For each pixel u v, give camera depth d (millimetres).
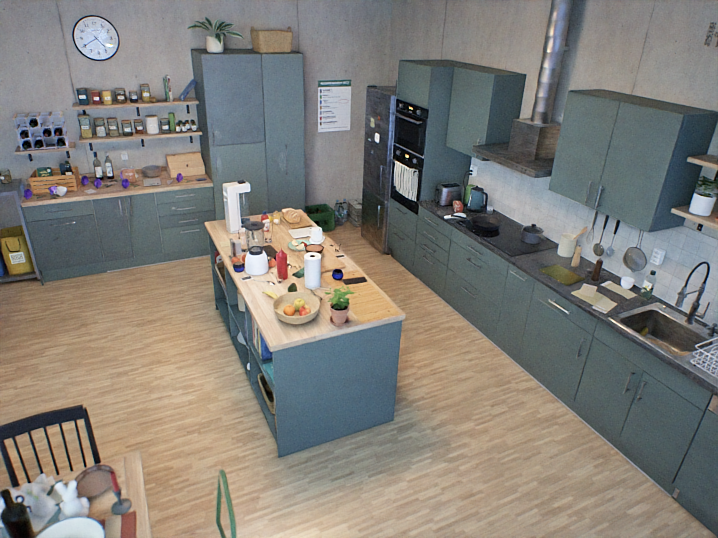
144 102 5318
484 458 3440
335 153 6701
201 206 5630
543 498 3169
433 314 5025
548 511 3087
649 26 3369
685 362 2957
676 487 3080
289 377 3129
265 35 5266
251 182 5742
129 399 3818
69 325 4636
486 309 4517
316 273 3519
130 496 2233
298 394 3220
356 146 6790
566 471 3362
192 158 5745
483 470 3350
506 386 4105
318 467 3327
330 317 3223
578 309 3560
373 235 6213
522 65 4453
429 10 5531
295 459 3378
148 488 3132
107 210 5220
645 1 3363
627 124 3256
